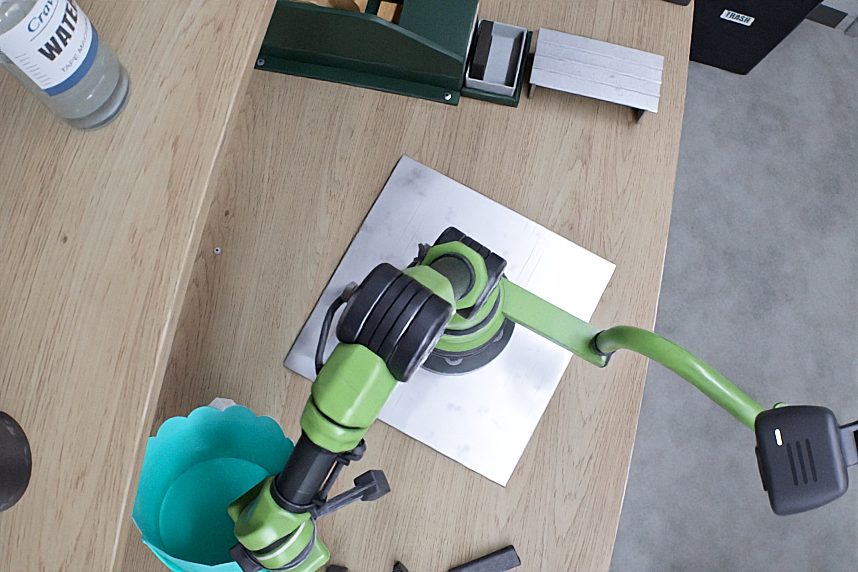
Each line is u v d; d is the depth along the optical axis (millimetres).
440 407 982
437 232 1027
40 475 468
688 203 1989
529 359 995
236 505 610
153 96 520
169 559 684
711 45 1950
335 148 1062
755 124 2037
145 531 700
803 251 1966
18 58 390
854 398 1888
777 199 1994
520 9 1107
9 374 481
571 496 971
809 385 1895
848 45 2097
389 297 456
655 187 1053
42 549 458
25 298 491
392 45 973
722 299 1939
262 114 1072
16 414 475
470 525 964
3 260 496
